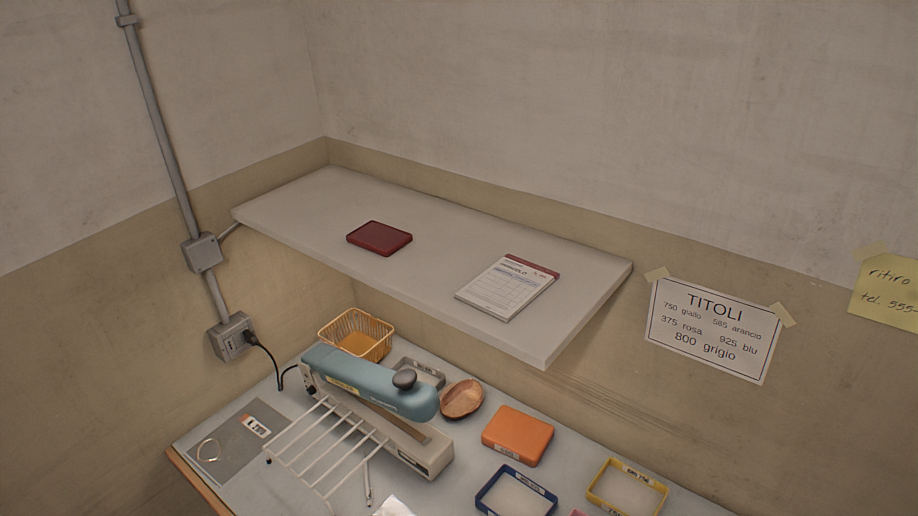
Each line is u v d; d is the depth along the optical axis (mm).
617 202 884
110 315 1037
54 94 840
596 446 1163
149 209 1039
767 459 914
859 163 627
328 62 1190
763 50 643
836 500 854
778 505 941
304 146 1291
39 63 807
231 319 1257
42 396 966
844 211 664
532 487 1076
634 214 874
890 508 790
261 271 1304
